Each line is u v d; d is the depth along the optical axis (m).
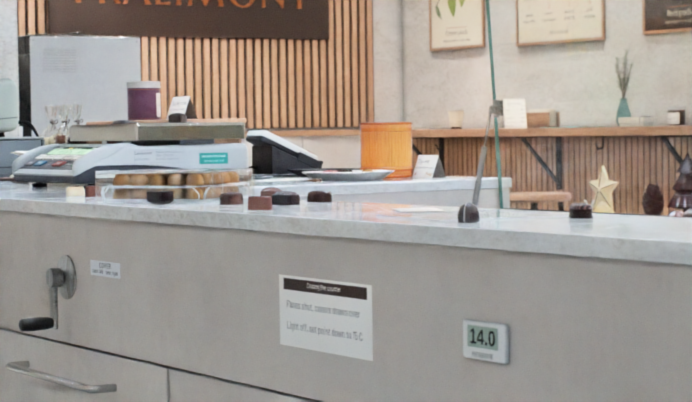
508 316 1.727
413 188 3.384
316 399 2.036
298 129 9.076
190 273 2.288
